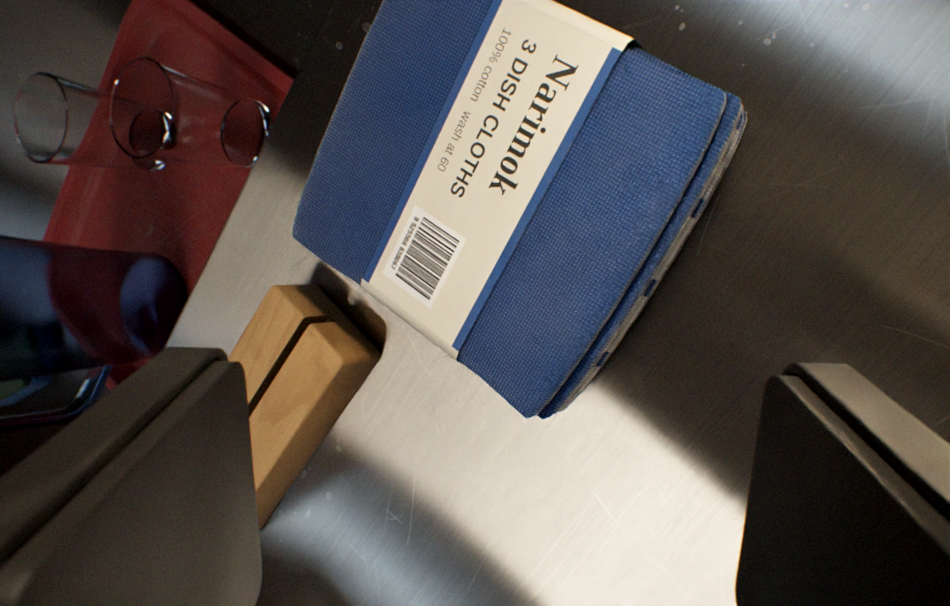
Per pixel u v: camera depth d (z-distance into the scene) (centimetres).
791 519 6.7
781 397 7.0
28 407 80.4
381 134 32.0
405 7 30.9
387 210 32.3
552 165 28.3
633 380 31.4
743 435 29.3
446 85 30.5
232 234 43.1
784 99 28.0
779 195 28.3
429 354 36.6
